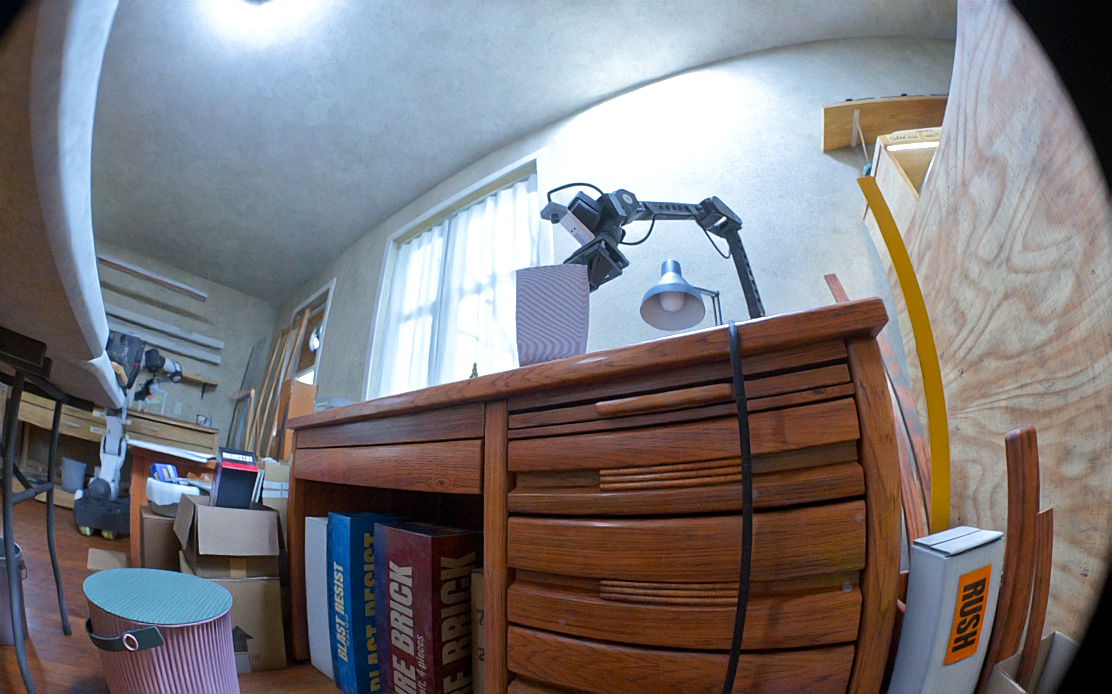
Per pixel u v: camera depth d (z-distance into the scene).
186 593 0.423
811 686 0.215
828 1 0.619
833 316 0.289
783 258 0.929
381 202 2.289
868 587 0.220
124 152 1.195
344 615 0.703
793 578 0.286
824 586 0.262
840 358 0.299
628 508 0.398
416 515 1.292
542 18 1.106
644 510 0.387
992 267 0.222
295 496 0.914
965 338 0.340
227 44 0.906
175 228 2.094
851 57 0.753
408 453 0.636
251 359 3.328
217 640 0.378
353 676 0.644
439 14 1.066
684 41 1.124
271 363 2.833
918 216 0.434
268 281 3.130
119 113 0.912
